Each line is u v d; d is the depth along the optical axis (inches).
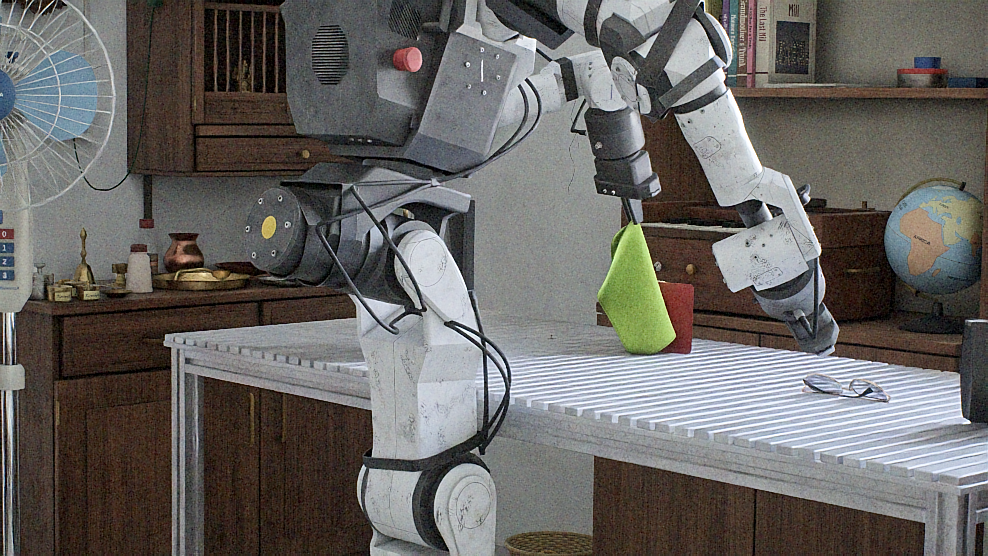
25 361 158.76
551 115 172.56
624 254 120.35
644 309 119.91
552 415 100.05
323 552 176.66
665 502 143.72
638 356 119.86
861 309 136.31
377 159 98.14
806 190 89.02
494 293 179.54
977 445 89.59
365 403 112.60
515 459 178.63
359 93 94.28
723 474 91.86
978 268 128.75
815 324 88.86
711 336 139.42
